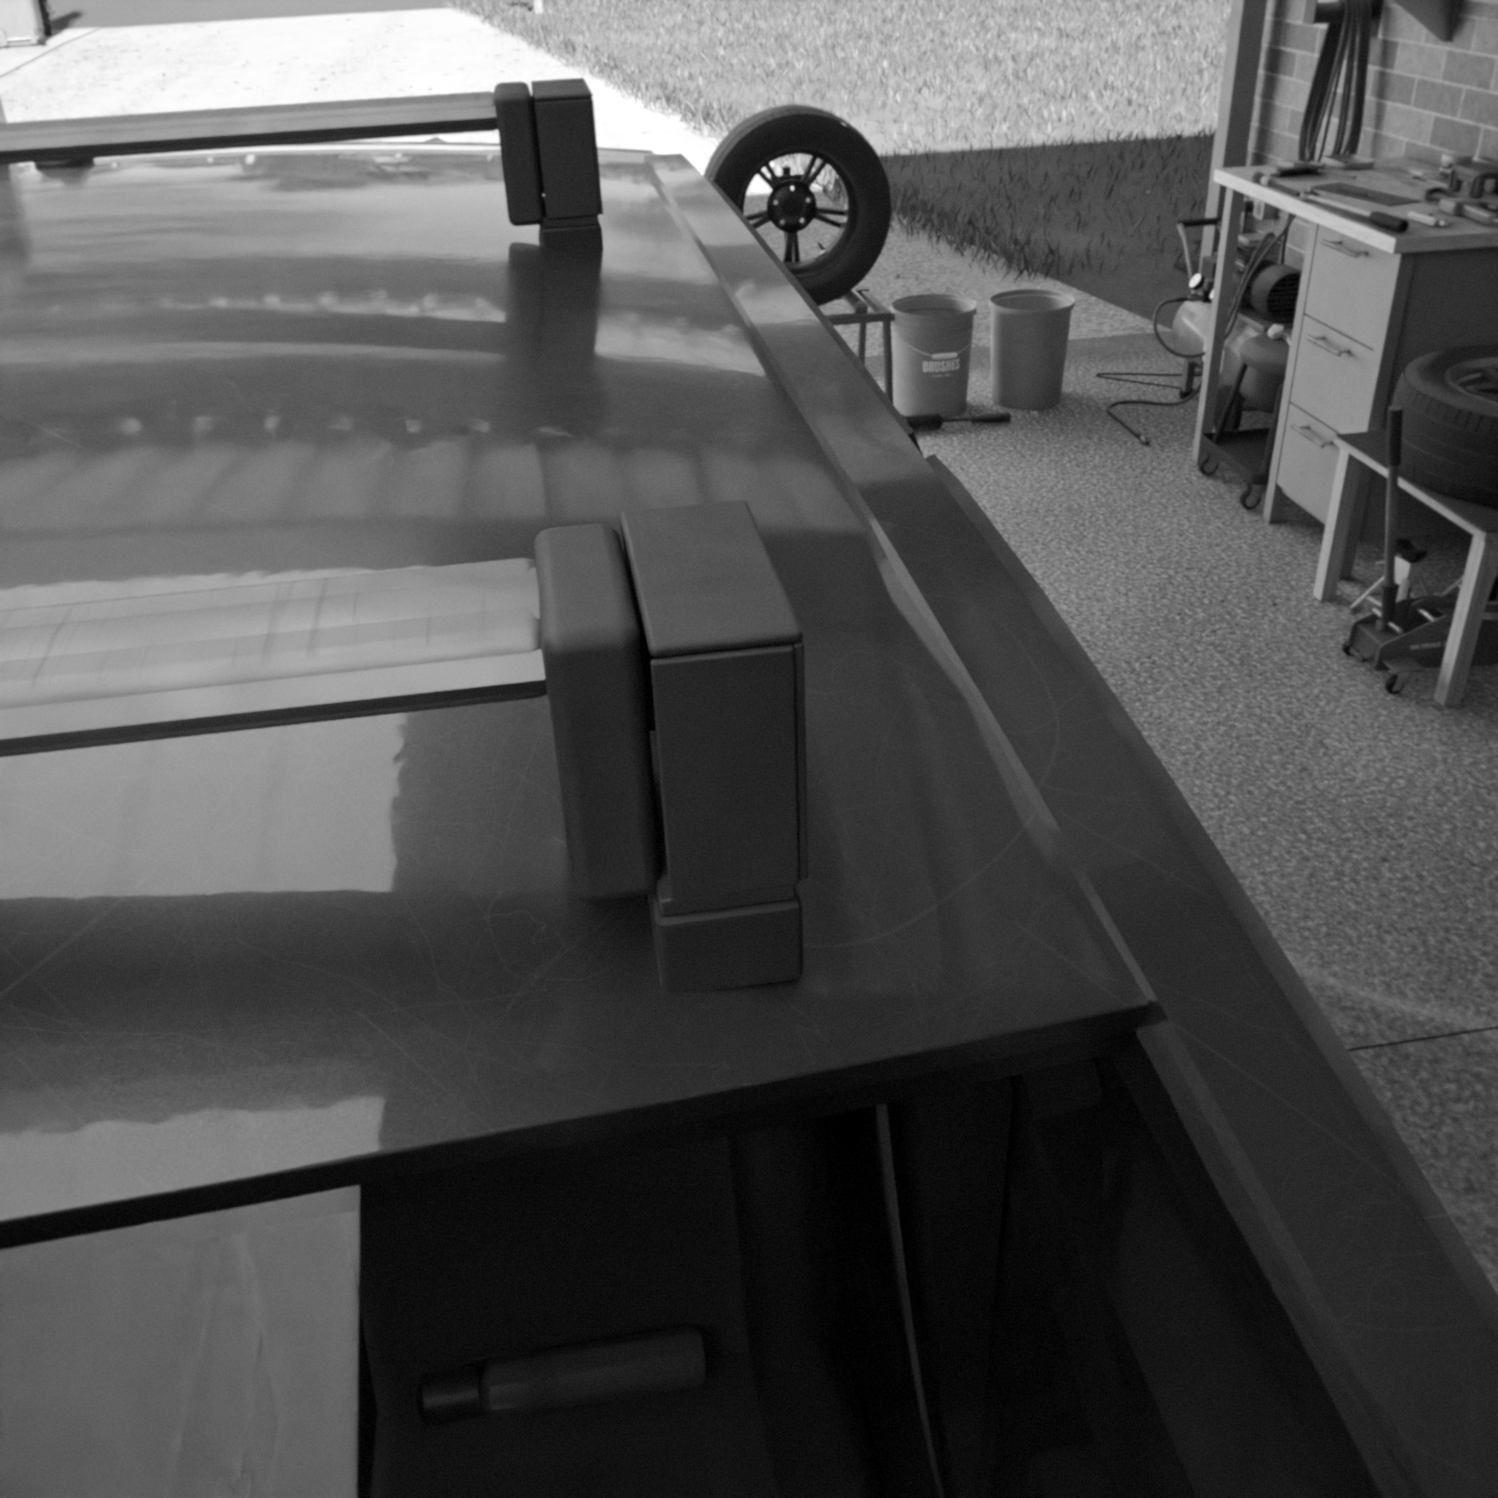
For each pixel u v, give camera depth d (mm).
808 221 4774
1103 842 486
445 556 584
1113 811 495
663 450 697
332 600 406
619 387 774
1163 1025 446
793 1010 430
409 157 1458
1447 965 2513
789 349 826
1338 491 3597
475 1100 397
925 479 663
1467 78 3929
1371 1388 377
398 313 874
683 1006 426
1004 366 5083
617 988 428
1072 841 486
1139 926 464
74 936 421
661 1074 409
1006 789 510
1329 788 2999
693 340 859
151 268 959
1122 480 4518
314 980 418
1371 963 2525
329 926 431
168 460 658
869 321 4714
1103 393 5256
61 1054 394
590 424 721
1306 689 3355
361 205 1156
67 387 743
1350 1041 2362
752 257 1012
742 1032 423
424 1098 395
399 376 770
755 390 786
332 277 945
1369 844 2826
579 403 747
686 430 723
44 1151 374
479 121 1004
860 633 568
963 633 562
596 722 388
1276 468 4100
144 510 609
